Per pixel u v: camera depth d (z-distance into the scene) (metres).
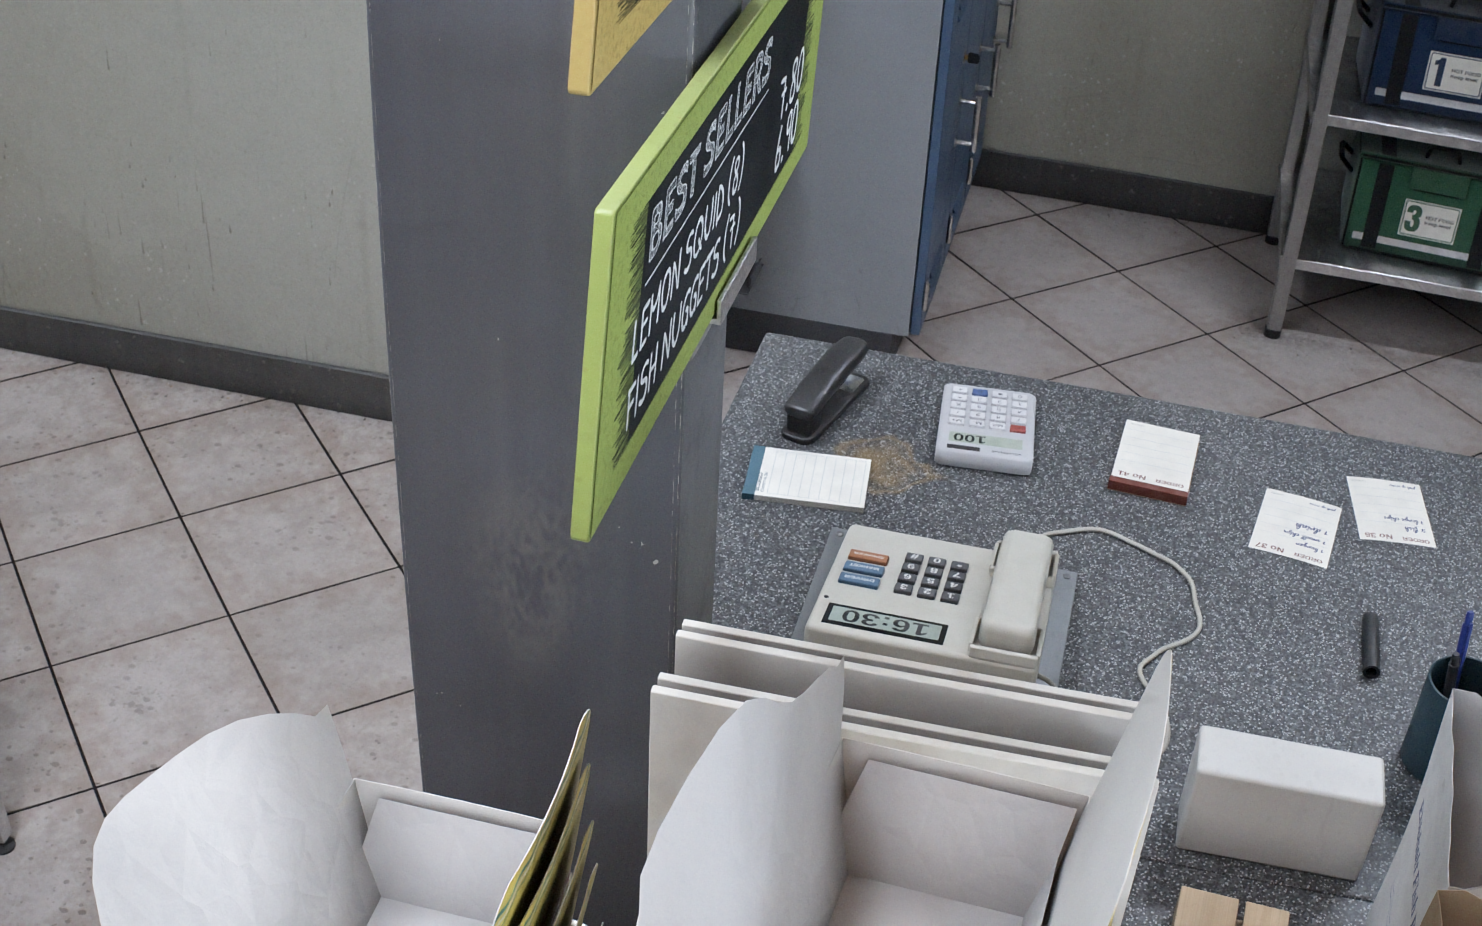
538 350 1.022
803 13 1.086
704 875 0.724
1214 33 4.037
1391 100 3.573
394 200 0.993
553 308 1.004
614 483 0.845
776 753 0.770
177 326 3.477
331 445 3.377
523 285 1.001
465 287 1.012
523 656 1.156
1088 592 1.692
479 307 1.017
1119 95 4.182
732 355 3.696
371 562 3.092
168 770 0.829
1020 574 1.570
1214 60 4.072
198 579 3.032
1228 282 4.049
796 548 1.733
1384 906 1.294
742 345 3.702
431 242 1.001
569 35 0.910
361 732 2.745
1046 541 1.644
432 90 0.948
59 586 2.999
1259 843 1.394
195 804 0.832
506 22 0.915
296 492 3.250
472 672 1.176
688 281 0.918
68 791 2.605
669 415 1.023
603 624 1.123
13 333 3.588
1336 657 1.624
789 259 3.564
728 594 1.672
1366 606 1.687
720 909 0.733
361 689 2.825
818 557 1.723
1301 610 1.680
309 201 3.235
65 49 3.191
